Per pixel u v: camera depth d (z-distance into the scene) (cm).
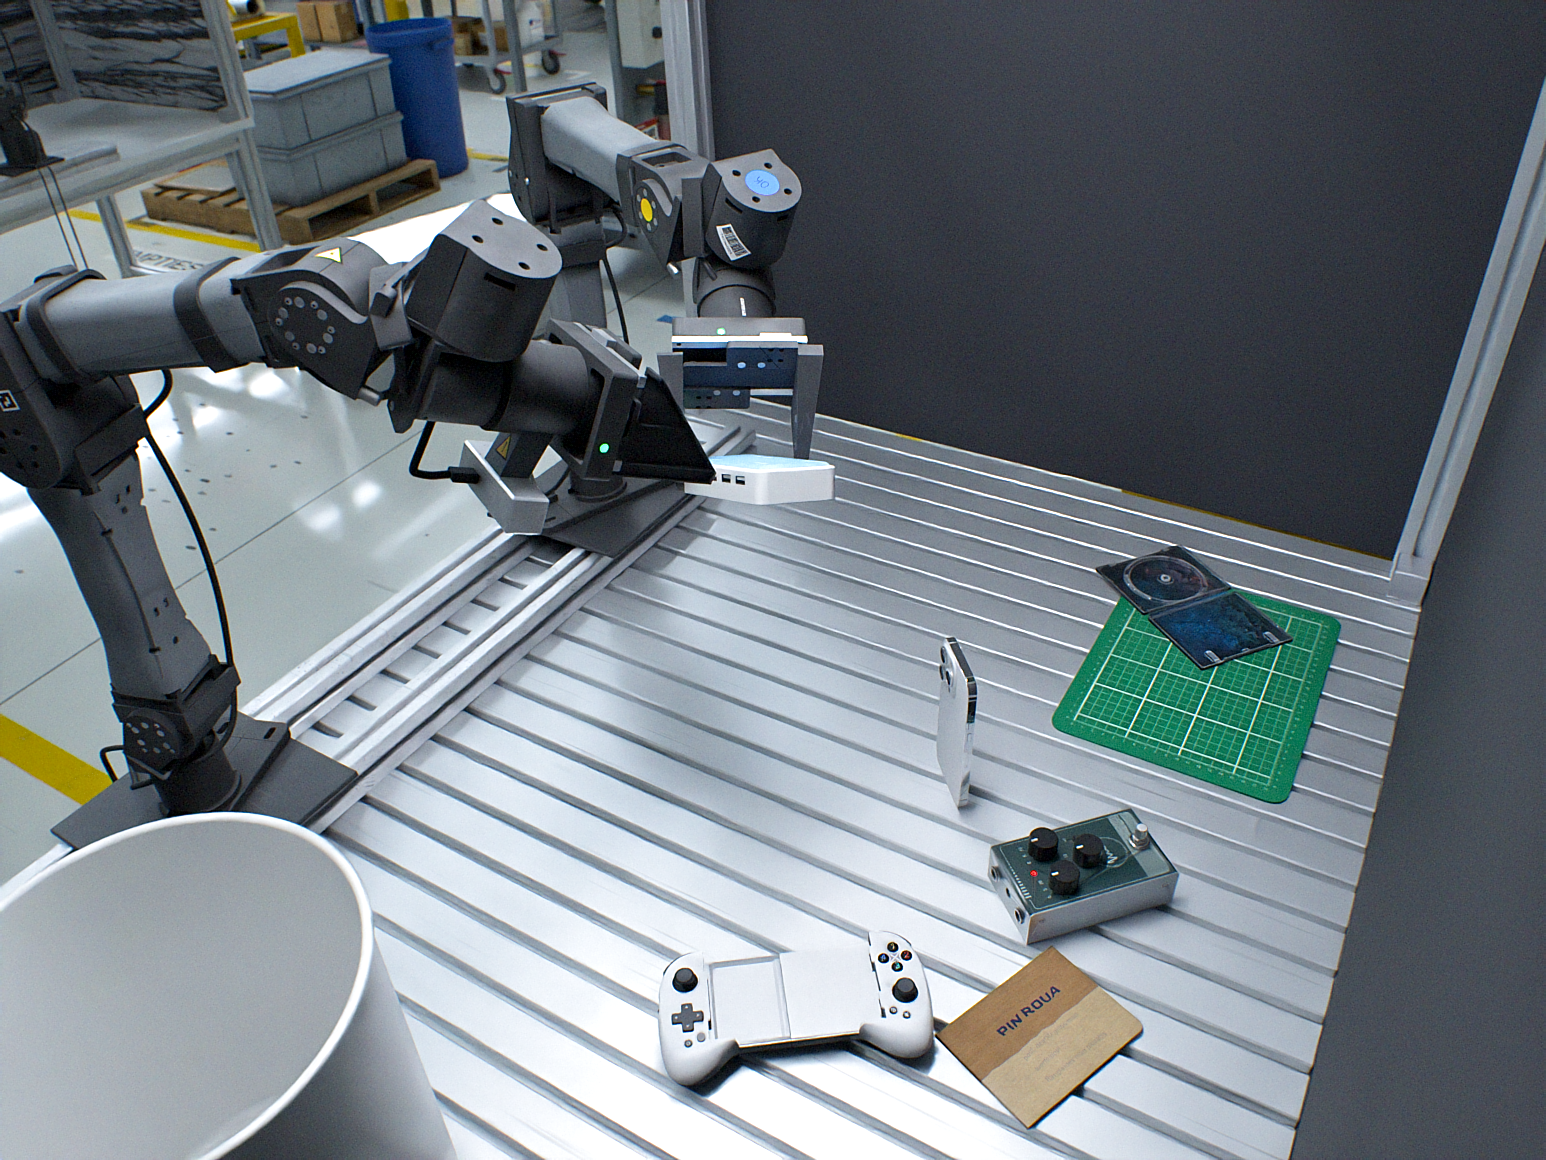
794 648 120.6
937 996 86.6
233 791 97.8
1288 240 117.2
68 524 78.4
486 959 90.7
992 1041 83.0
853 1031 82.2
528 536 135.8
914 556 133.0
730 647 121.0
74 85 342.0
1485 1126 31.2
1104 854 92.1
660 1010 82.9
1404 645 117.1
